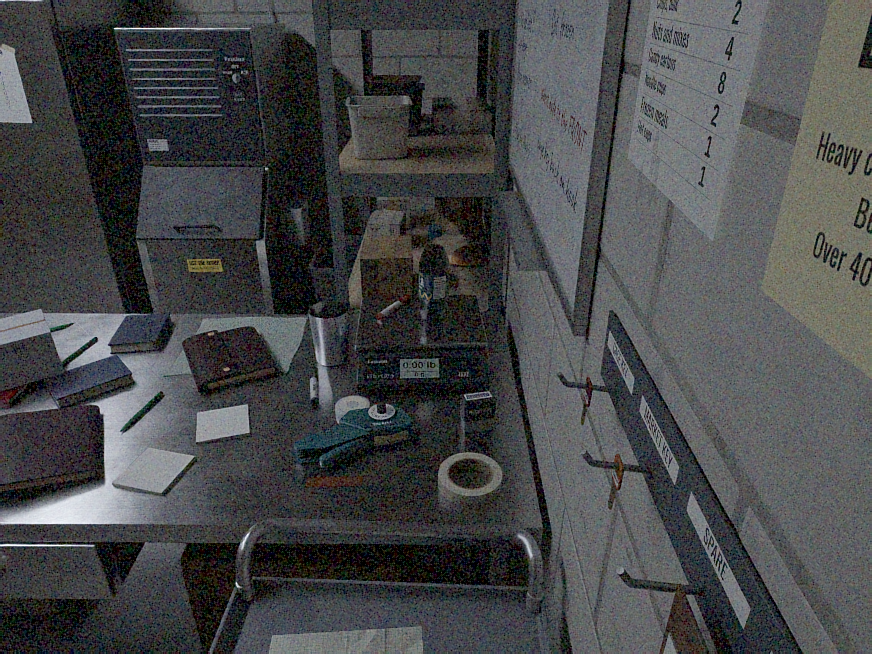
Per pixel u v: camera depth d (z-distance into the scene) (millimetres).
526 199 1232
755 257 361
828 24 289
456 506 1044
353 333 1585
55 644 1525
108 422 1254
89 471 1097
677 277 480
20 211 2677
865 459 267
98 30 2664
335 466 1134
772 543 343
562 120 865
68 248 2754
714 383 414
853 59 271
